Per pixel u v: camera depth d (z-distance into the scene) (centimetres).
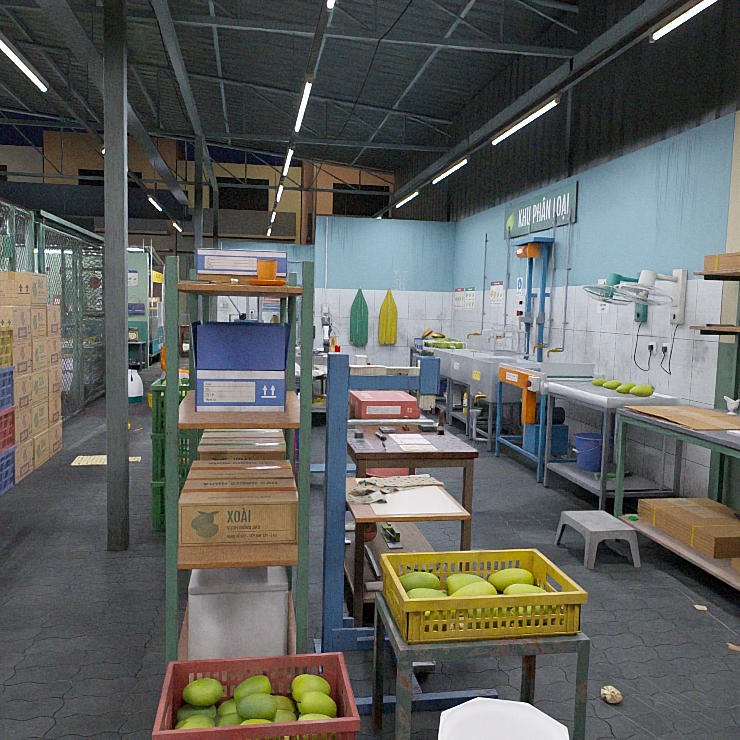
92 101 1239.9
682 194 475.7
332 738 185.1
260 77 987.6
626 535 377.4
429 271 1004.3
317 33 360.5
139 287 1390.2
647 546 411.8
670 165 489.6
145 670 259.3
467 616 190.0
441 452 287.1
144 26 853.7
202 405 233.9
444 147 1043.5
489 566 373.2
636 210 532.2
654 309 506.9
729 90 436.9
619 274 555.8
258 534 234.2
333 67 913.6
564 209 649.9
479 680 258.4
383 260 991.9
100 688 246.5
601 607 325.0
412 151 1301.1
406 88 931.1
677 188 481.3
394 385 247.2
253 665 210.5
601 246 584.8
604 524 386.1
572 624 195.4
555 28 690.8
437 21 733.3
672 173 487.2
